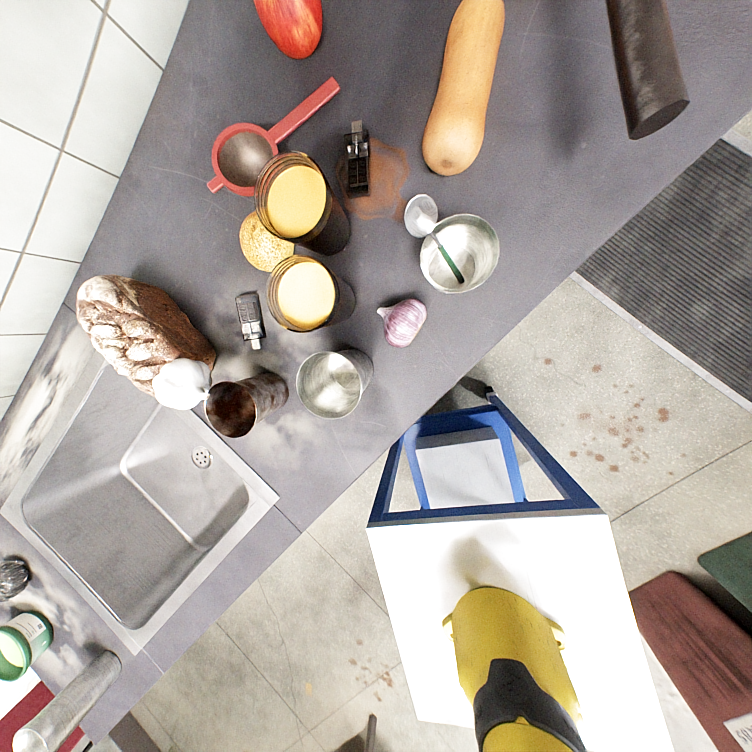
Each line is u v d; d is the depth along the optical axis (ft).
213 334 1.353
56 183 1.197
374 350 1.180
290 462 1.363
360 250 1.130
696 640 3.057
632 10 0.616
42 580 1.920
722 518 3.371
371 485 4.339
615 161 0.910
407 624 1.692
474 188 1.006
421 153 1.028
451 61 0.846
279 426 1.346
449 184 1.022
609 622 1.422
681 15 0.842
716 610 3.116
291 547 4.873
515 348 3.571
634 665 1.427
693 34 0.841
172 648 1.742
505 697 1.159
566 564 1.425
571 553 1.412
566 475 1.677
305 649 5.122
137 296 1.170
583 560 1.404
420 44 0.982
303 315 0.908
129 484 2.340
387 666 4.764
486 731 1.141
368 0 1.000
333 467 1.312
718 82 0.843
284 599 5.074
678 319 3.160
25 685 2.495
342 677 5.015
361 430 1.250
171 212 1.302
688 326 3.152
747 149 2.869
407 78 1.005
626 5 0.623
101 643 1.879
